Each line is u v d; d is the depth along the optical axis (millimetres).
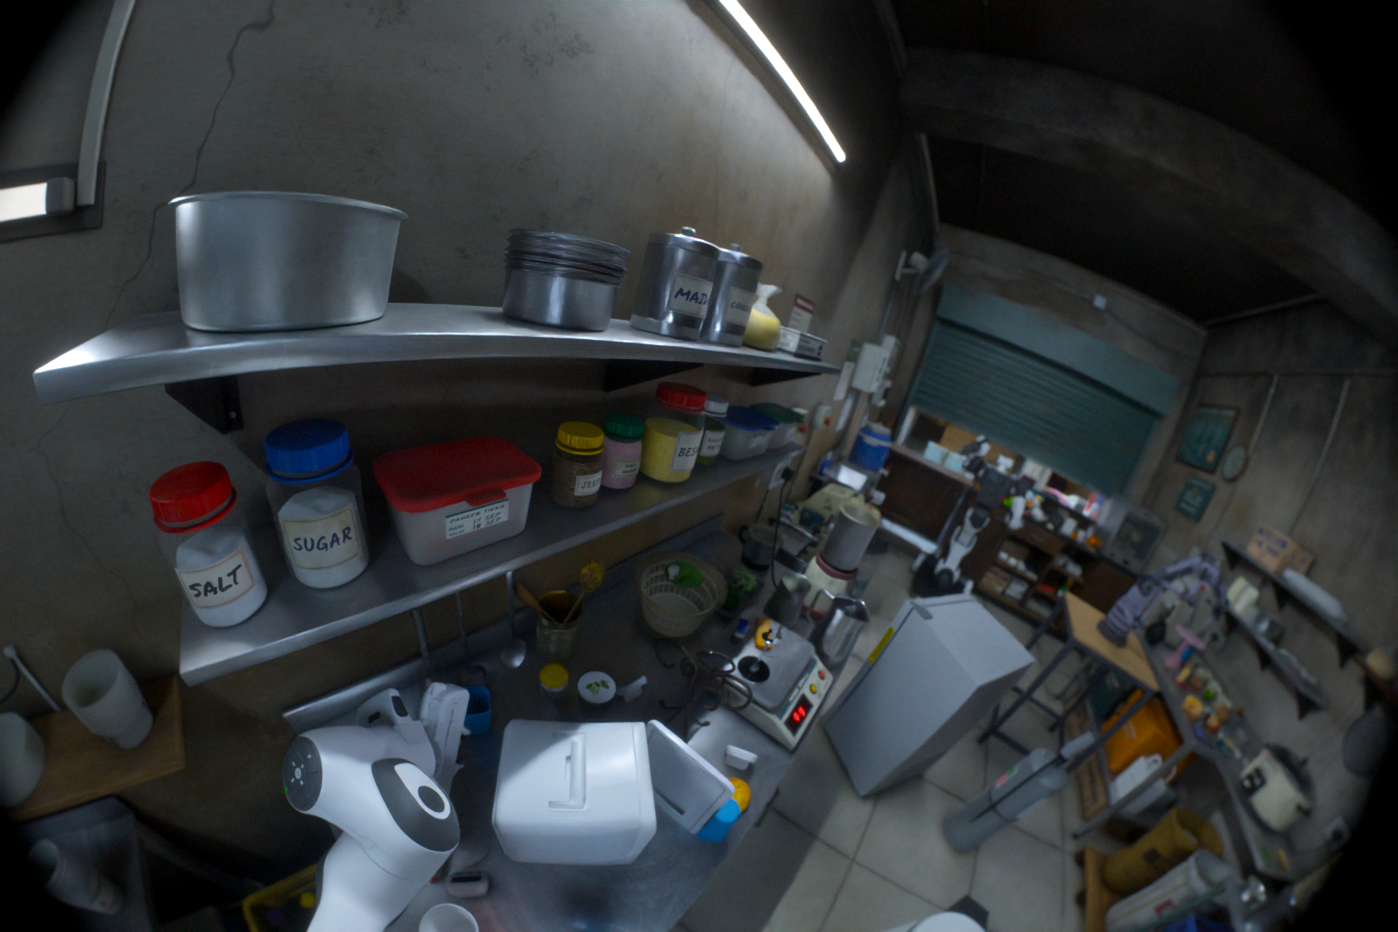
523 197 489
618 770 424
